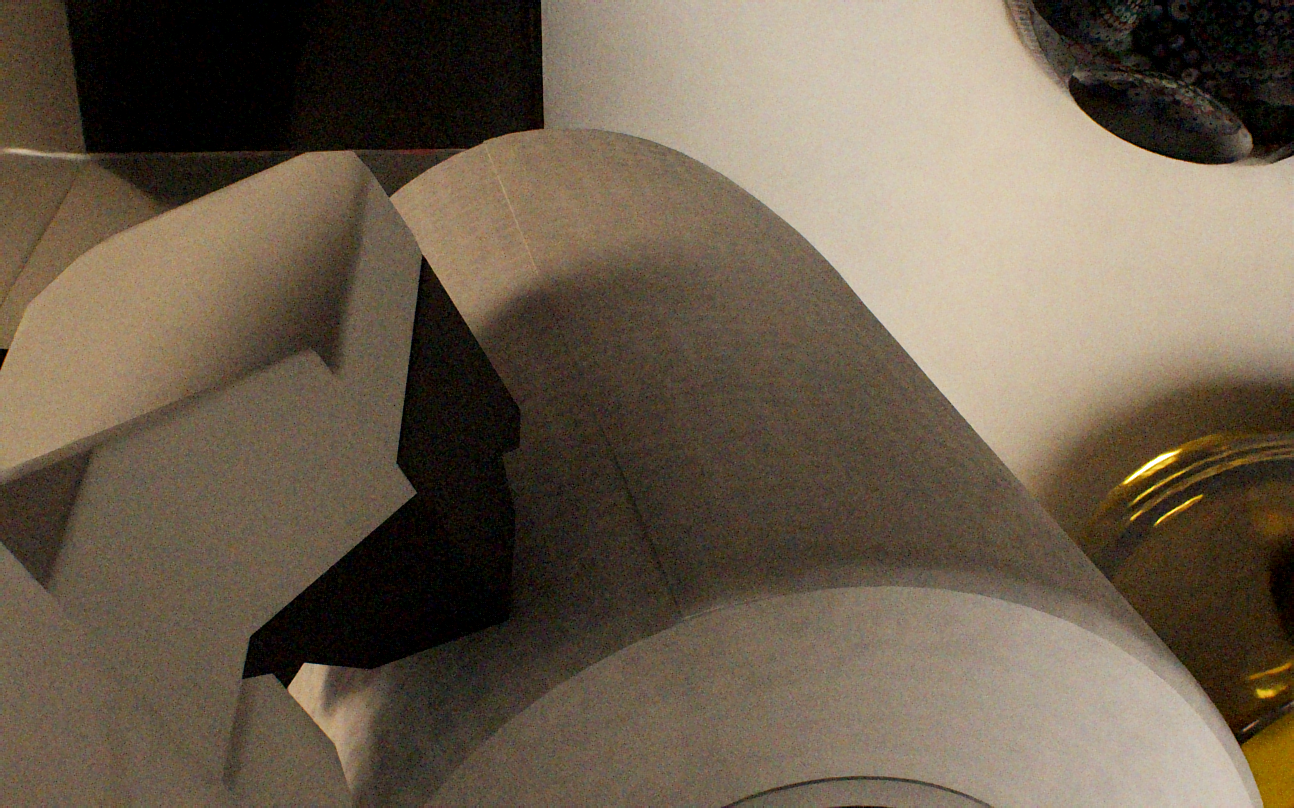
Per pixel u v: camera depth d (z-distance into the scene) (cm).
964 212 32.5
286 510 6.1
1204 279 33.3
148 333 7.9
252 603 5.6
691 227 12.0
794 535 7.9
